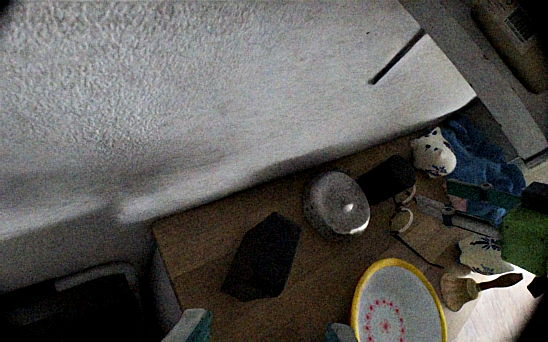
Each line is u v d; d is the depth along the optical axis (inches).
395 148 26.93
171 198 12.68
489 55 5.51
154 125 7.00
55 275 15.30
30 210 7.58
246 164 13.28
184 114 7.19
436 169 24.53
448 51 5.98
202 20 4.80
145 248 19.93
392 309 17.52
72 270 16.06
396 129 23.71
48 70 4.11
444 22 5.85
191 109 7.14
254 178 16.34
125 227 13.35
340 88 10.33
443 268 20.70
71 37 3.84
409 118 22.03
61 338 20.44
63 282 15.47
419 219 23.36
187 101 6.76
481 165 27.06
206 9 4.63
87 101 5.17
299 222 18.09
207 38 5.25
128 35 4.35
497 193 13.38
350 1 6.08
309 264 16.91
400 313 17.62
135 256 20.92
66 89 4.65
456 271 22.31
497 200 13.50
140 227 14.54
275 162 15.33
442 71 14.43
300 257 16.89
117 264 17.86
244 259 12.94
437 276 21.04
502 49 6.06
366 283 15.89
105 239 13.57
